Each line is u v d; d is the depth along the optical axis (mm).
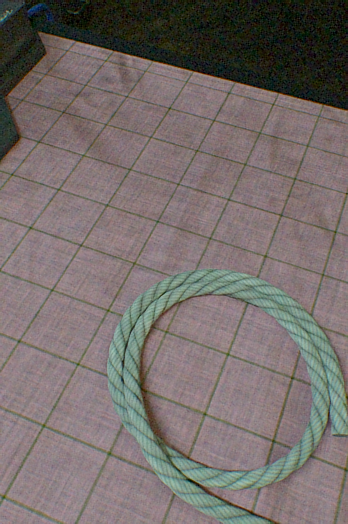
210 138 458
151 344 343
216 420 315
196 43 1717
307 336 337
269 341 346
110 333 347
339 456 304
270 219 406
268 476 287
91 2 1850
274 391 326
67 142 452
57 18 1614
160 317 355
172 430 311
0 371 331
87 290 366
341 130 466
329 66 1657
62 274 373
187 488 279
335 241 395
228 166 438
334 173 436
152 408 318
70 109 477
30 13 557
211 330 350
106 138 455
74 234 394
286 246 391
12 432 309
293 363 337
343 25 1793
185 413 317
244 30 1766
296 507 288
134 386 309
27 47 511
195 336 347
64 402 320
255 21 1798
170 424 313
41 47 516
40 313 355
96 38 547
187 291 355
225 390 326
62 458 301
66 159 440
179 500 289
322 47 1716
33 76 504
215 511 276
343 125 470
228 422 314
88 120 468
